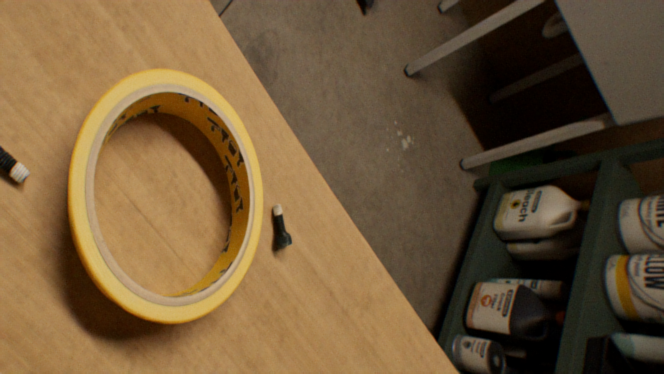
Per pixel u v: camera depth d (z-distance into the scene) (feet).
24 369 0.491
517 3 4.440
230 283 0.555
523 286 4.697
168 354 0.578
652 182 5.862
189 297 0.521
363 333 0.784
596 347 3.864
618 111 4.446
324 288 0.747
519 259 5.619
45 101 0.536
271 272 0.689
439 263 5.553
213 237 0.637
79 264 0.532
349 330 0.766
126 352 0.549
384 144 5.289
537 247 5.331
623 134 6.347
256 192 0.598
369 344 0.788
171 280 0.592
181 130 0.631
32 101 0.529
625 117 4.444
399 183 5.349
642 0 3.824
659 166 5.937
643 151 4.593
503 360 4.618
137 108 0.556
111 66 0.586
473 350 4.631
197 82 0.567
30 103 0.527
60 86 0.548
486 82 6.675
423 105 5.805
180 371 0.584
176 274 0.597
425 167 5.665
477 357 4.577
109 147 0.569
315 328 0.724
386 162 5.268
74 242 0.515
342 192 4.792
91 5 0.583
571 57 5.678
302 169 0.755
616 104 4.417
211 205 0.642
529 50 6.353
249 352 0.647
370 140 5.160
